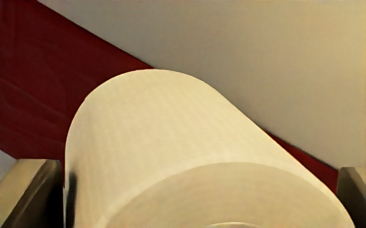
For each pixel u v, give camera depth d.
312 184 0.089
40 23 0.411
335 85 0.341
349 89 0.338
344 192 0.110
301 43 0.332
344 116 0.353
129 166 0.093
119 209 0.085
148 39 0.380
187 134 0.097
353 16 0.307
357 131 0.356
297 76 0.348
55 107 0.470
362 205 0.098
